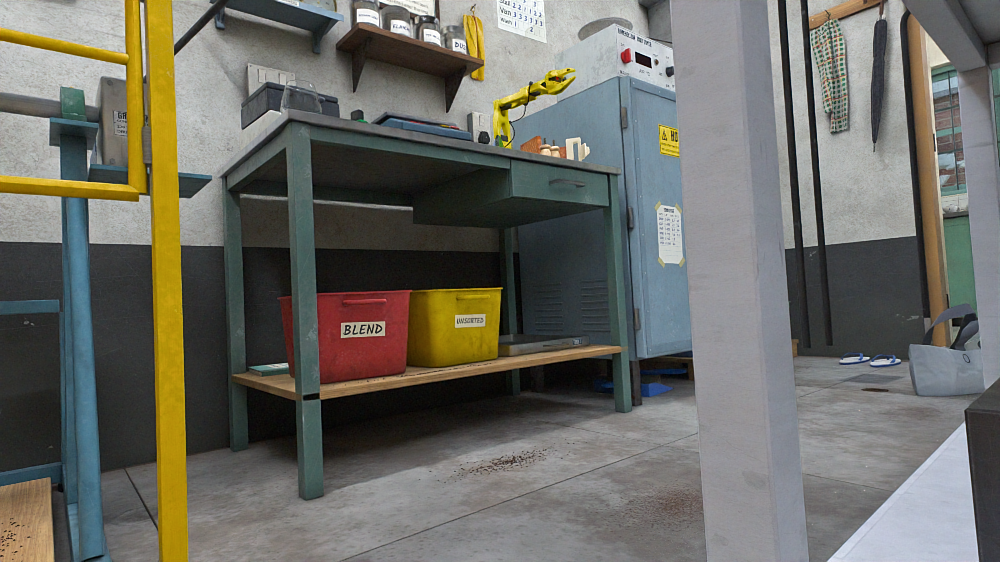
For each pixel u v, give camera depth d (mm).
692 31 271
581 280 2076
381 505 1086
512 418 1816
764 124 265
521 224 2140
